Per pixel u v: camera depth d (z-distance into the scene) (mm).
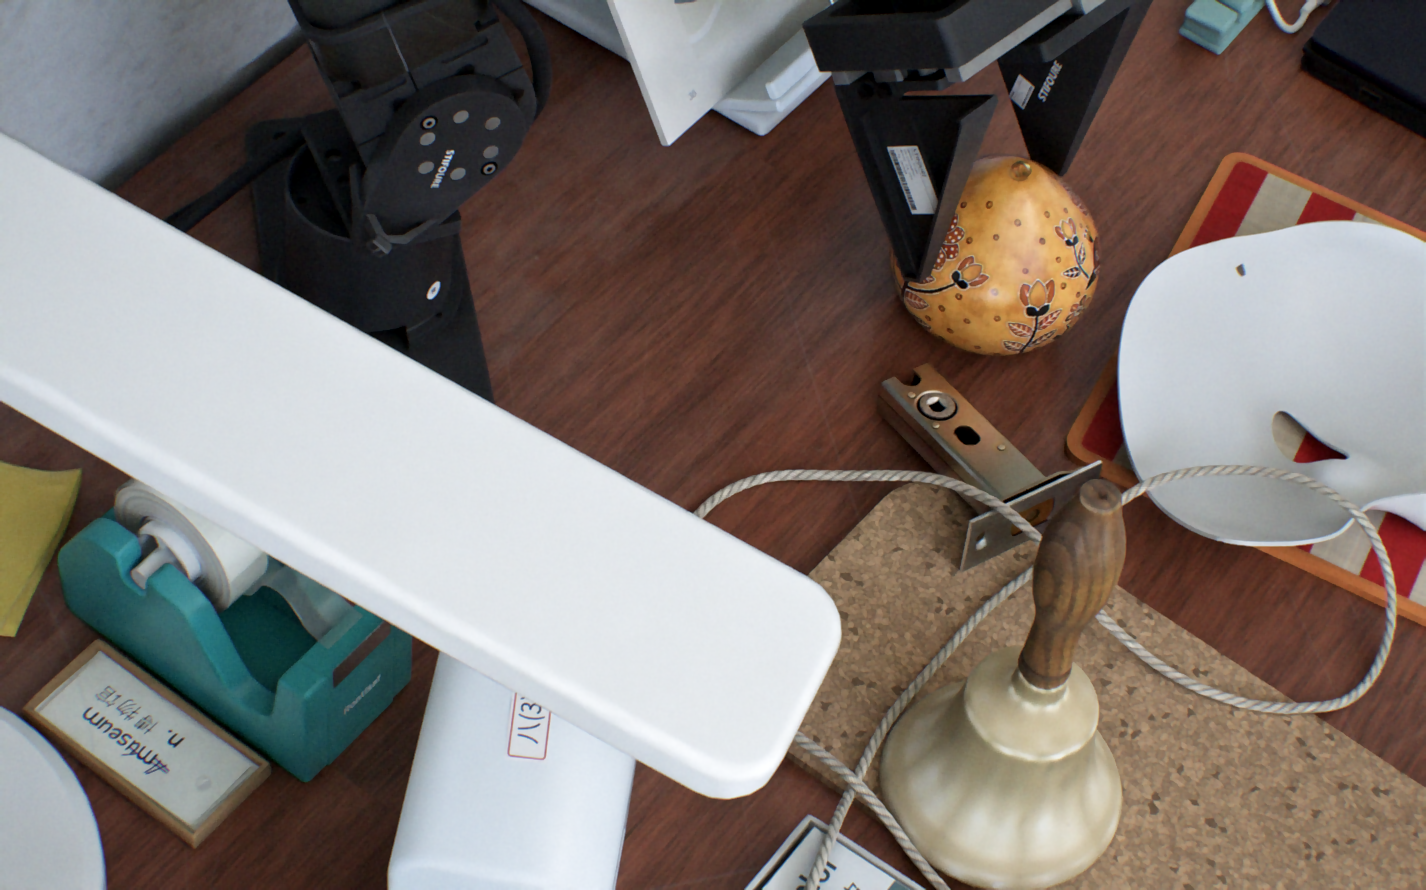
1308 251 1014
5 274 512
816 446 967
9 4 915
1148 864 863
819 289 1018
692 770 497
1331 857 872
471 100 871
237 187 969
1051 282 959
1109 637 921
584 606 507
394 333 965
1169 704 905
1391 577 930
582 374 977
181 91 1042
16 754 822
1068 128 985
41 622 878
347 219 909
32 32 935
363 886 829
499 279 1002
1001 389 996
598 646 503
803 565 932
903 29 885
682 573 518
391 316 949
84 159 1008
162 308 518
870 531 939
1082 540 757
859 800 867
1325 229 1012
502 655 497
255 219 1004
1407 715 919
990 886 848
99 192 530
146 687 863
